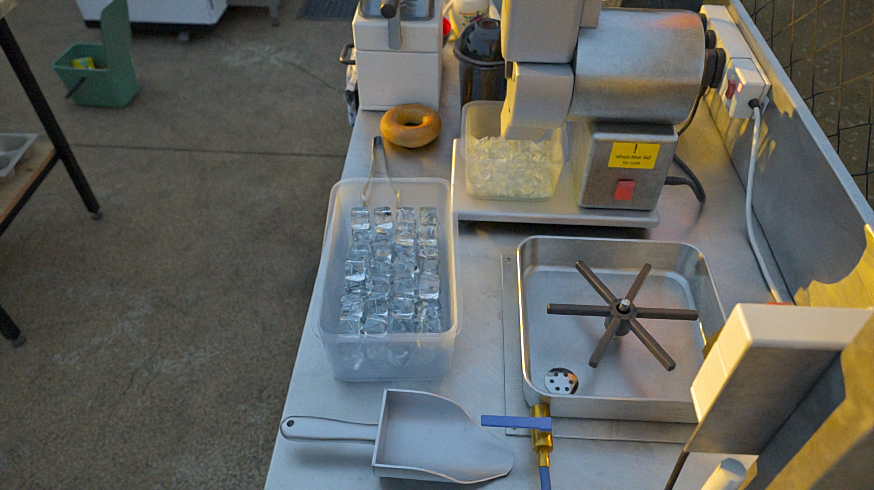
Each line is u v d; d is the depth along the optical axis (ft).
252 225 7.067
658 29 2.473
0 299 6.281
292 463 2.180
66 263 6.630
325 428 2.117
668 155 2.713
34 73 9.239
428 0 3.664
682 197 3.185
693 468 2.186
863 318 1.381
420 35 3.332
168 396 5.546
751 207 3.012
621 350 2.492
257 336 6.008
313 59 9.619
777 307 1.400
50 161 6.348
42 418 5.382
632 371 2.424
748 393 1.390
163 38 10.013
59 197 7.352
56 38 9.972
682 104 2.546
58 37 9.992
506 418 2.096
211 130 8.312
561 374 2.405
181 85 9.061
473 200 2.999
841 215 2.400
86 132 8.245
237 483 5.010
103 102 8.551
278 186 7.540
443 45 4.038
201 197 7.384
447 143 3.475
